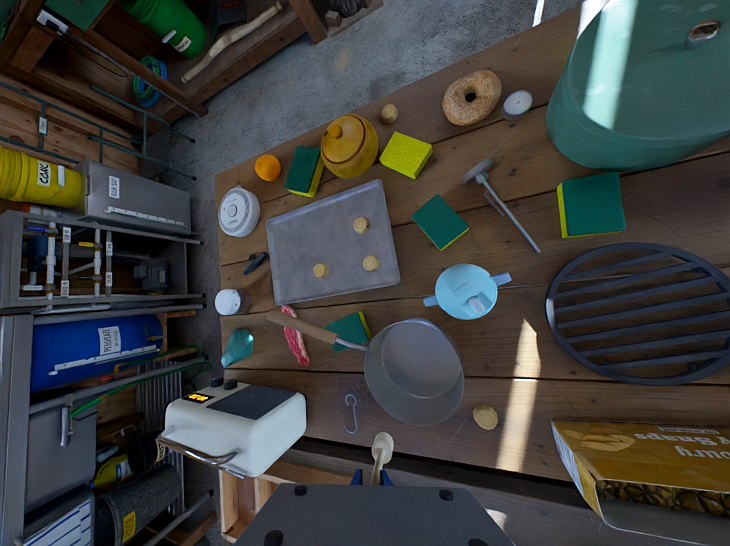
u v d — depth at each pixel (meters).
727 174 0.286
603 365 0.309
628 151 0.283
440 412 0.348
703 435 0.264
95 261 1.303
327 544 0.077
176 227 1.729
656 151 0.272
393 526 0.086
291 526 0.086
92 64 1.965
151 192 1.617
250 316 0.602
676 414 0.292
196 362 1.682
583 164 0.340
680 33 0.249
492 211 0.389
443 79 0.436
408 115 0.459
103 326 1.412
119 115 1.898
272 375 0.560
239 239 0.636
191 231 1.839
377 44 1.336
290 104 1.583
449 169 0.421
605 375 0.308
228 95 1.862
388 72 1.297
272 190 0.597
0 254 1.066
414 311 0.432
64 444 1.069
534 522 0.365
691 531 0.220
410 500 0.103
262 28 1.453
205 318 1.811
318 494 0.108
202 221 1.901
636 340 0.310
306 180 0.512
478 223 0.397
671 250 0.290
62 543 1.001
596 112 0.275
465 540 0.079
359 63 1.378
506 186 0.383
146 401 1.739
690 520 0.231
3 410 0.959
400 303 0.443
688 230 0.297
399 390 0.421
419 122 0.449
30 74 1.506
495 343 0.376
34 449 1.040
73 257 1.519
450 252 0.412
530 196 0.375
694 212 0.296
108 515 1.381
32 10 1.185
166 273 1.720
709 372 0.271
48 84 1.579
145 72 1.573
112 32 1.919
